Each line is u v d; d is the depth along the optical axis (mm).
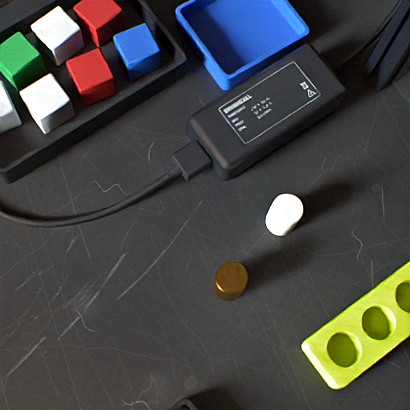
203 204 450
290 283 437
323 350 407
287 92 444
